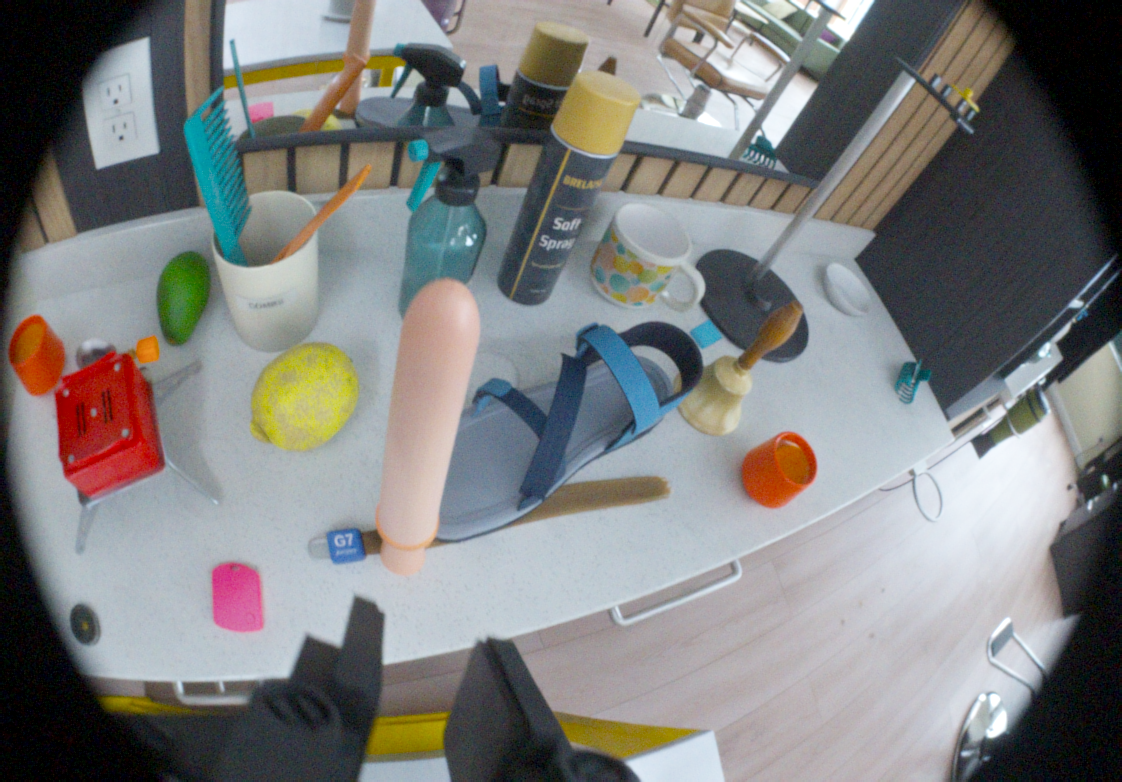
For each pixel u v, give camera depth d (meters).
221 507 0.322
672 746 0.313
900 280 0.759
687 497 0.462
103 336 0.339
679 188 0.577
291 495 0.350
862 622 1.358
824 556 1.451
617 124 0.349
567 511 0.415
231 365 0.382
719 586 0.518
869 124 0.418
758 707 1.123
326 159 0.393
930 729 1.177
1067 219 0.423
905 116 0.534
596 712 1.022
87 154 0.251
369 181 0.434
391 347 0.446
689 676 1.131
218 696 0.316
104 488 0.250
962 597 1.557
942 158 0.620
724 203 0.624
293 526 0.338
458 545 0.376
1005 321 0.571
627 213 0.532
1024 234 0.508
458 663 1.000
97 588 0.238
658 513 0.444
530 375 0.478
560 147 0.370
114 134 0.254
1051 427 2.924
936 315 0.699
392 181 0.451
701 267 0.628
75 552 0.241
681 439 0.494
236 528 0.319
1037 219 0.478
